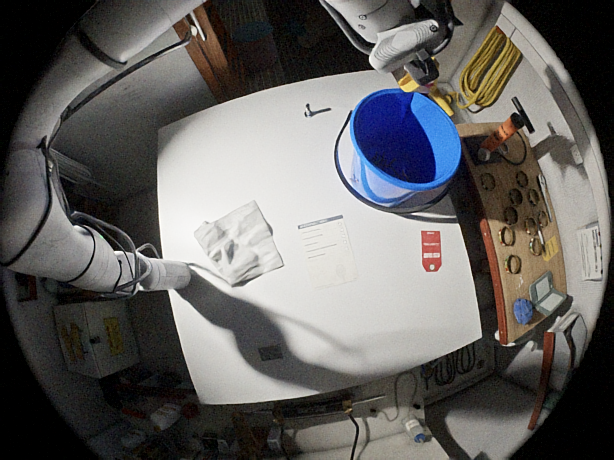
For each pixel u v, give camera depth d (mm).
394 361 637
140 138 1059
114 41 81
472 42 761
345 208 730
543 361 505
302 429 844
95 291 309
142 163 1282
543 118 559
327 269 701
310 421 851
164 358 1370
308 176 756
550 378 451
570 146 457
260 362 666
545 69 226
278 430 815
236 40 1403
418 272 680
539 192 654
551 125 528
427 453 589
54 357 866
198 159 800
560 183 569
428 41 165
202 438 798
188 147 813
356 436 766
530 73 517
